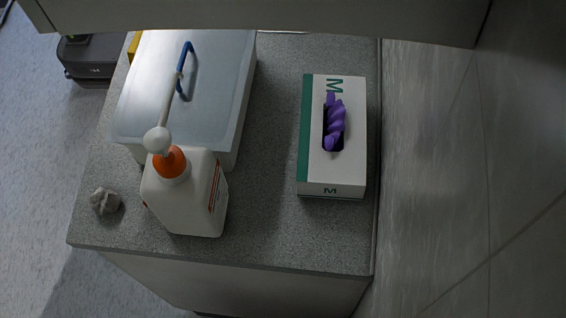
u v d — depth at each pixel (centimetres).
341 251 87.5
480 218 27.1
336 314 133.8
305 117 89.1
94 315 186.9
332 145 84.6
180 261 102.1
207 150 76.4
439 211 38.5
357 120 87.3
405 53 62.4
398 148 66.4
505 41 22.8
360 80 89.9
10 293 196.0
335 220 89.4
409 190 54.7
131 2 30.8
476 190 28.4
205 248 91.8
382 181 84.5
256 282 109.8
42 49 237.9
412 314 45.4
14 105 228.5
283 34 104.7
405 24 28.5
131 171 99.6
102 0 30.8
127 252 96.9
